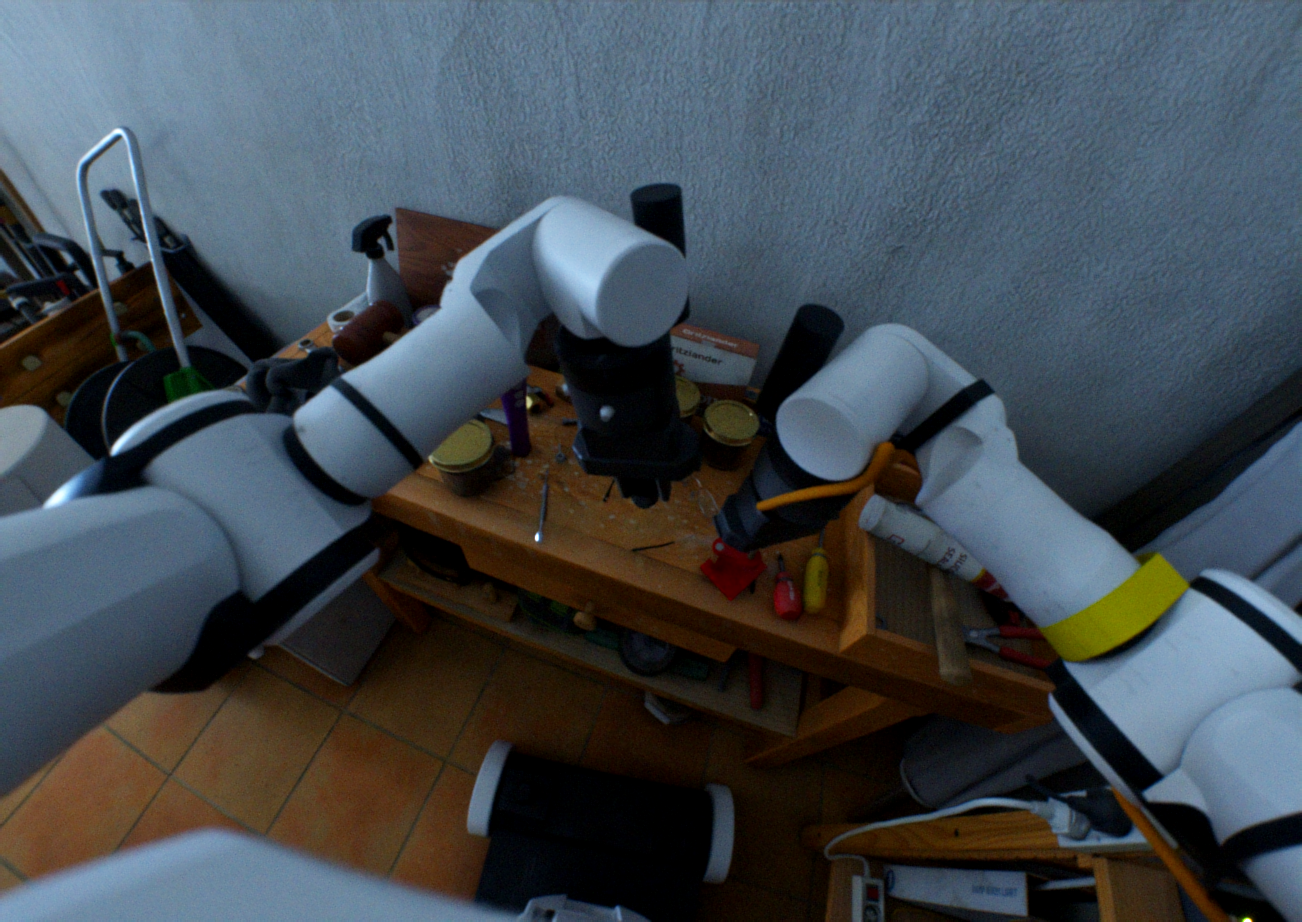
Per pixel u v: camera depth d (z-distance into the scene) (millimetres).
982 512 262
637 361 311
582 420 368
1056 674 273
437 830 1006
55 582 123
